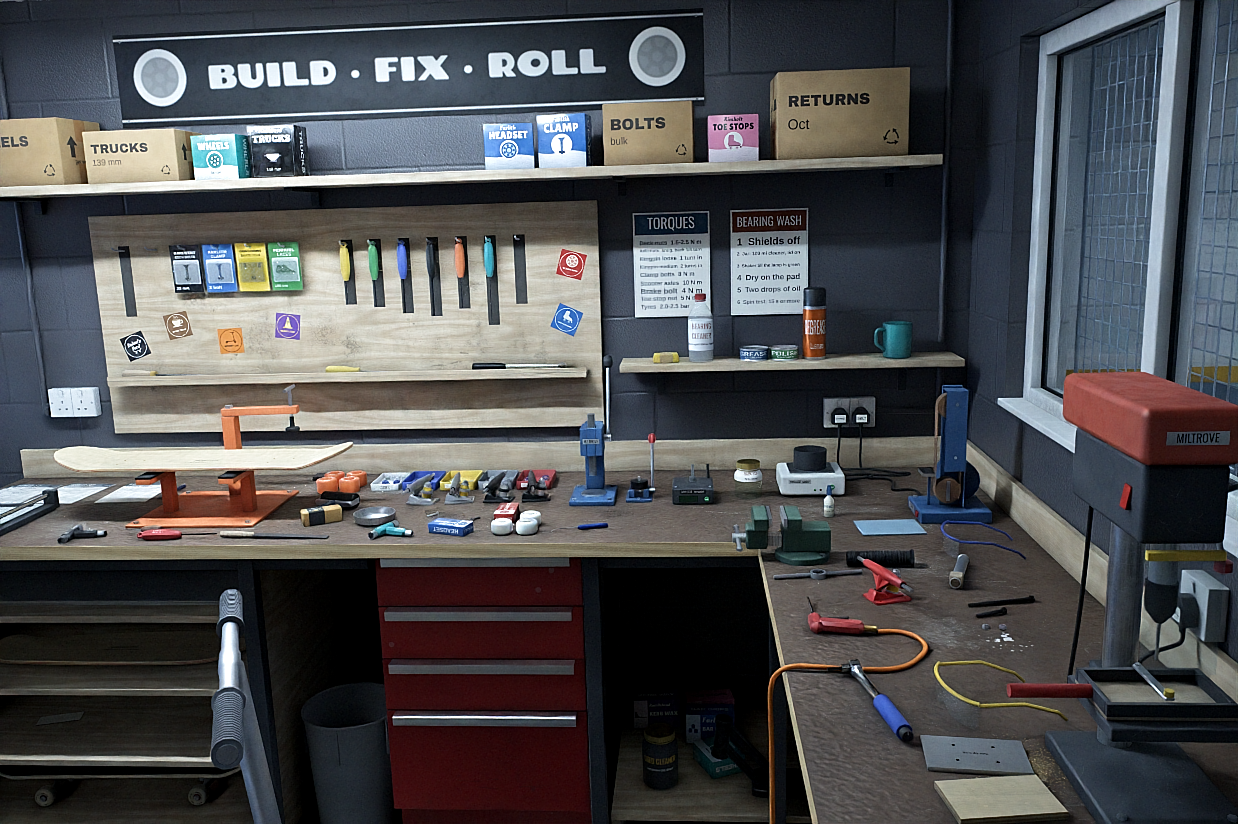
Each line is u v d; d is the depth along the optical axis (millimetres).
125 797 2899
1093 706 1313
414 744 2669
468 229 3000
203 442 3216
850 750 1490
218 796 2889
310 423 3151
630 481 2804
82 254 3125
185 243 3069
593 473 2803
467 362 3078
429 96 2956
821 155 2689
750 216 2953
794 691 1675
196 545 2529
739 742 2734
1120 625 1394
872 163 2659
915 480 2906
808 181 2930
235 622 1423
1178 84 1804
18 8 2995
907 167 2693
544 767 2655
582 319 3028
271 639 2731
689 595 3199
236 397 3152
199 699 3037
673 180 2956
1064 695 1320
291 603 2870
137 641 2940
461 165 2991
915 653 1801
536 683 2611
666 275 3003
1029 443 2462
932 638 1860
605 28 2884
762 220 2953
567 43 2900
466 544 2477
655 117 2709
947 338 2988
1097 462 1362
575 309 3024
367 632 3302
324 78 2967
